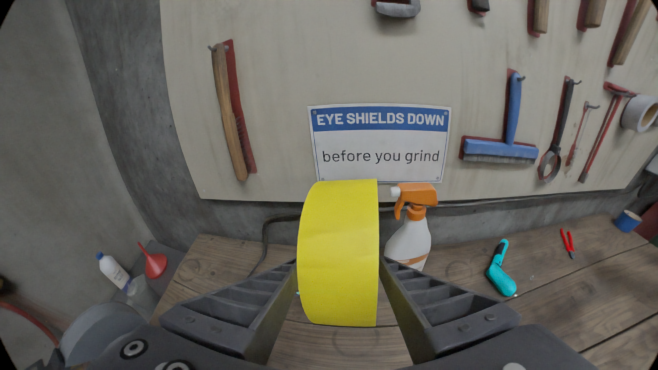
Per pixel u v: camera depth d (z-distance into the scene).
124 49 0.271
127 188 0.621
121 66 0.302
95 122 0.393
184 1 0.215
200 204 0.559
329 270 0.114
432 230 0.500
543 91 0.229
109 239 0.475
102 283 0.376
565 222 0.409
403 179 0.404
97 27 0.207
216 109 0.368
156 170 0.515
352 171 0.408
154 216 0.676
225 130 0.351
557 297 0.226
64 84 0.221
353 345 0.320
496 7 0.172
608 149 0.214
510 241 0.453
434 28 0.240
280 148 0.404
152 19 0.237
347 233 0.120
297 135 0.385
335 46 0.288
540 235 0.420
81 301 0.258
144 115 0.403
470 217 0.464
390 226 0.506
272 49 0.297
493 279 0.354
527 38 0.182
